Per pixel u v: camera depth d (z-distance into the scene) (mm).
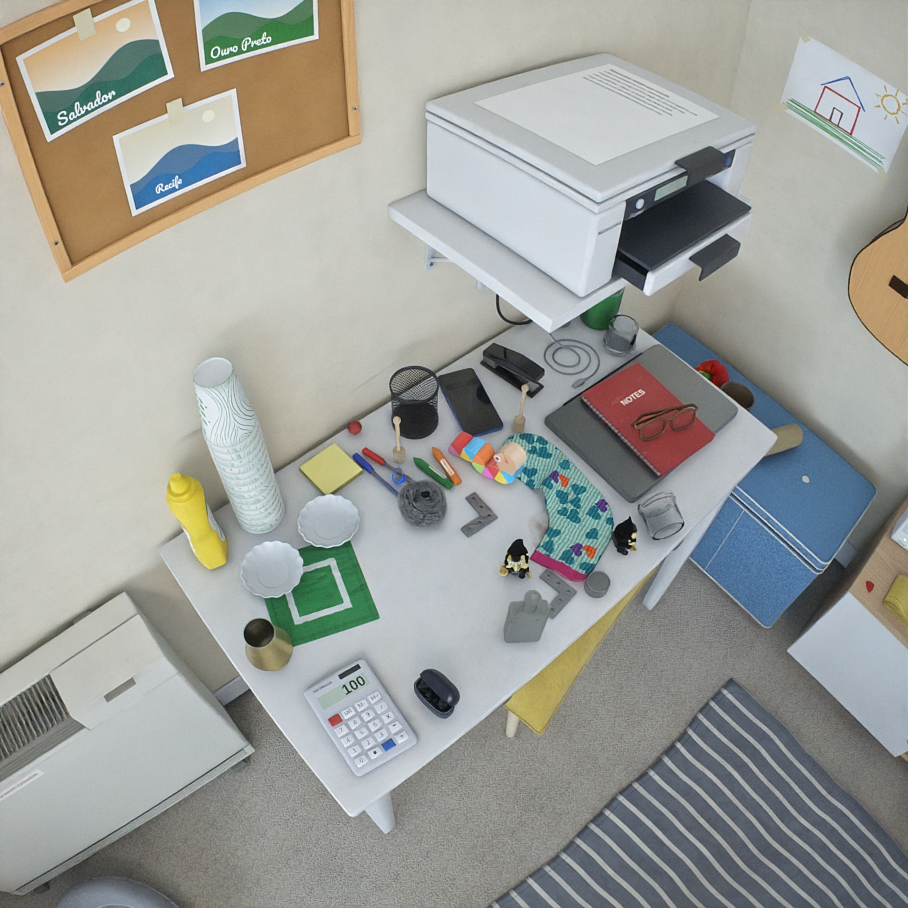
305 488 1164
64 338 752
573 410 1237
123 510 1006
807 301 1553
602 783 1530
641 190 770
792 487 1555
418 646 999
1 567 887
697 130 836
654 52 1115
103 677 989
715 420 1224
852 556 1806
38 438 811
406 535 1111
